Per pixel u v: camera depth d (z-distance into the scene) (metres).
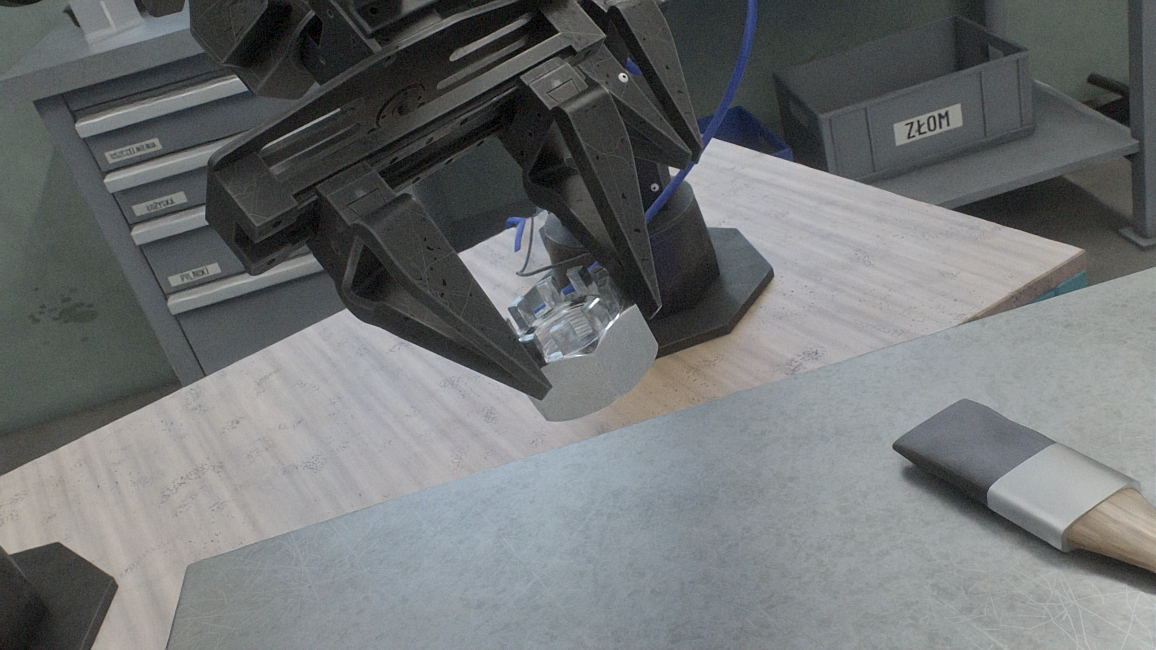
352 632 0.478
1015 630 0.393
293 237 0.373
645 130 0.490
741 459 0.507
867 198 0.991
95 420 2.716
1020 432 0.456
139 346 2.730
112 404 2.765
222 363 2.026
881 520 0.453
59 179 2.530
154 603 0.764
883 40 2.432
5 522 0.904
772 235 0.978
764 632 0.419
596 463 0.533
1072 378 0.498
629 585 0.458
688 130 0.495
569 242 0.879
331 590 0.505
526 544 0.496
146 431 0.971
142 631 0.742
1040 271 0.825
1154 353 0.499
